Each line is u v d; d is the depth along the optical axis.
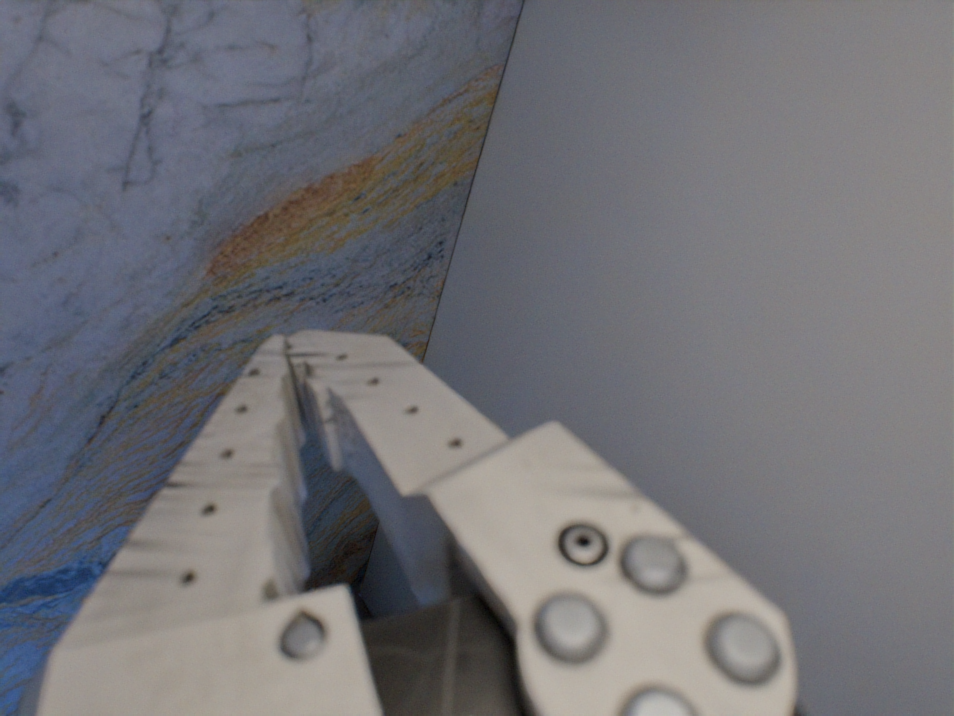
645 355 0.163
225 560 0.061
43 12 0.127
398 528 0.078
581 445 0.061
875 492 0.116
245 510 0.068
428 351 0.255
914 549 0.110
